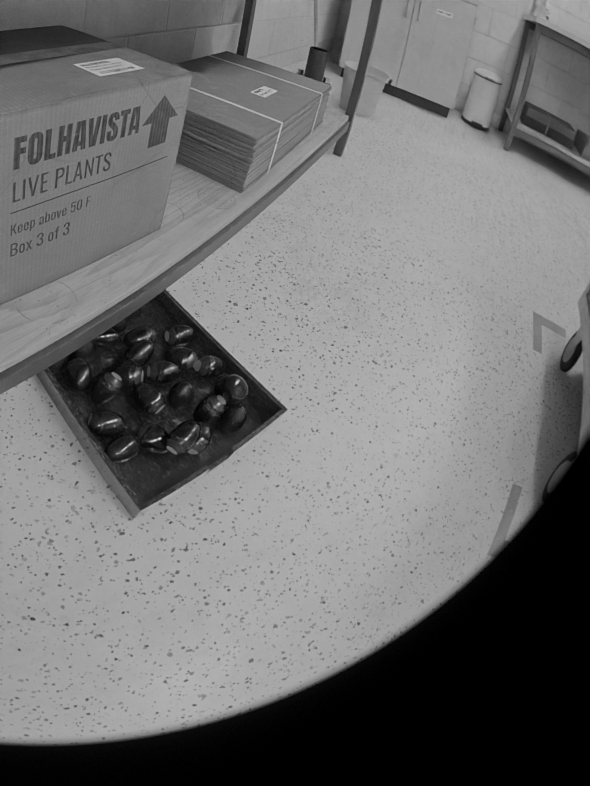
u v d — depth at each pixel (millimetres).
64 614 296
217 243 871
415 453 425
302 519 390
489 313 685
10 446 573
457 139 1809
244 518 421
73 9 1232
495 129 2007
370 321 780
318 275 951
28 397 667
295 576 289
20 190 590
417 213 1179
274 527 391
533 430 280
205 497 471
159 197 809
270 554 345
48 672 194
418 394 552
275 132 1031
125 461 541
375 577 216
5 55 746
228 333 804
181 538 407
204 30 1707
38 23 1172
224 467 519
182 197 969
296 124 1146
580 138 1264
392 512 329
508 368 492
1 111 530
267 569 319
